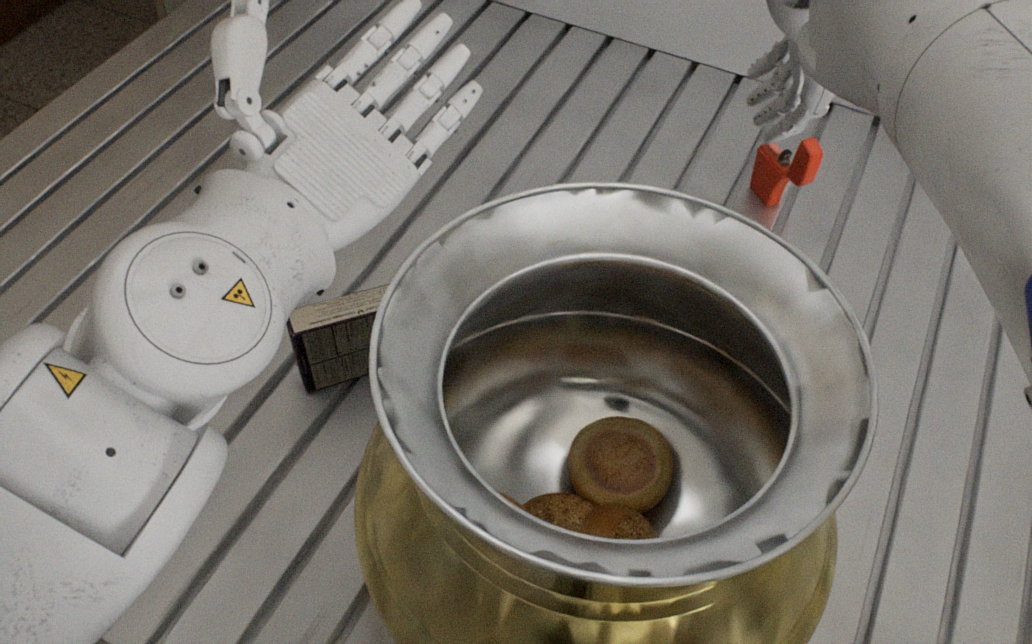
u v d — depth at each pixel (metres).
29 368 0.331
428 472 0.406
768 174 0.878
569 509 0.618
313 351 0.688
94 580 0.327
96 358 0.373
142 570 0.339
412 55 0.540
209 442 0.369
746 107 1.002
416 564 0.475
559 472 0.675
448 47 1.063
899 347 0.791
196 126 0.927
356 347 0.705
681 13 1.017
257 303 0.387
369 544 0.514
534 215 0.522
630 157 0.936
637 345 0.673
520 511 0.421
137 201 0.852
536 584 0.434
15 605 0.313
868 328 0.819
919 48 0.327
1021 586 0.651
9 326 0.749
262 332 0.383
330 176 0.471
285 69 0.997
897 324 0.808
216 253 0.383
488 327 0.632
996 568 0.660
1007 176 0.259
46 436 0.332
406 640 0.489
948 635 0.633
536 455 0.677
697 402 0.671
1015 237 0.244
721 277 0.519
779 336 0.495
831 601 0.637
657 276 0.545
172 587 0.615
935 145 0.308
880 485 0.700
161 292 0.363
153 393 0.375
